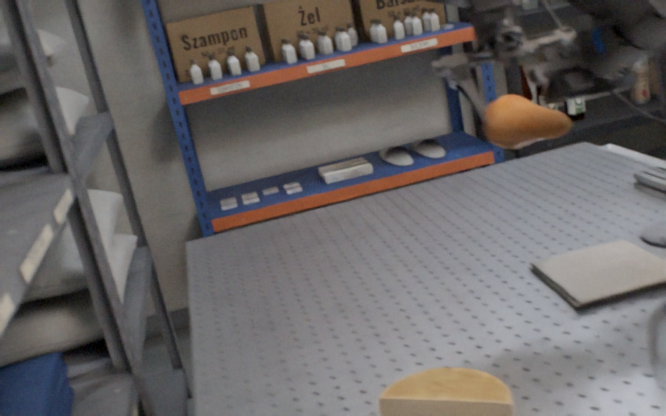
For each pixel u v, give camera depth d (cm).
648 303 93.0
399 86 288.3
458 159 256.5
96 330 160.1
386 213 146.2
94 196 199.5
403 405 78.2
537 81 75.0
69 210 142.5
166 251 286.8
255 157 284.3
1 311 79.9
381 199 155.5
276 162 286.4
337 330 102.6
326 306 110.7
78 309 163.1
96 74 216.1
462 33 245.3
